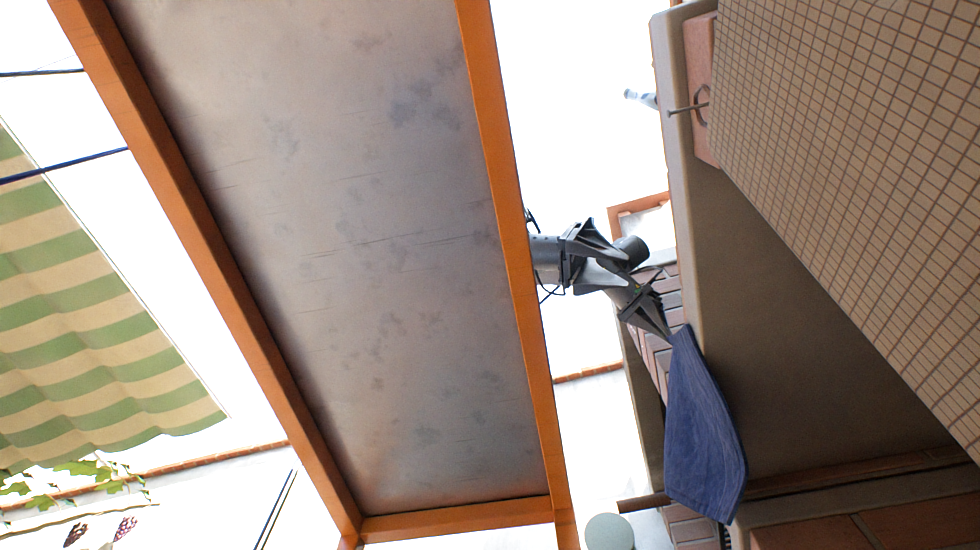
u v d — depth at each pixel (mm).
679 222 475
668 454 608
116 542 2343
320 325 551
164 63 419
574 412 2191
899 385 541
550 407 570
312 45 412
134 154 426
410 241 500
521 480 677
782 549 539
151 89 429
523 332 518
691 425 593
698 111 347
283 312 542
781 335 508
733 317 497
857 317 207
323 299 534
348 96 432
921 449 594
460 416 618
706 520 1422
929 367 174
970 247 145
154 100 430
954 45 133
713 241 456
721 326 503
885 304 188
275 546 2020
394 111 438
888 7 152
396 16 401
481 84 399
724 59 265
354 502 694
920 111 149
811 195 217
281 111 438
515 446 645
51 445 2663
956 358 161
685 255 485
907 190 162
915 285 170
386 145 453
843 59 176
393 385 594
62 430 2658
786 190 237
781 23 206
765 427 572
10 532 2549
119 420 2587
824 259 220
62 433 2662
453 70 422
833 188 200
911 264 169
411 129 446
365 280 523
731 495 480
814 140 204
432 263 513
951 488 544
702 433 567
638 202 2345
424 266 514
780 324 501
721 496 499
